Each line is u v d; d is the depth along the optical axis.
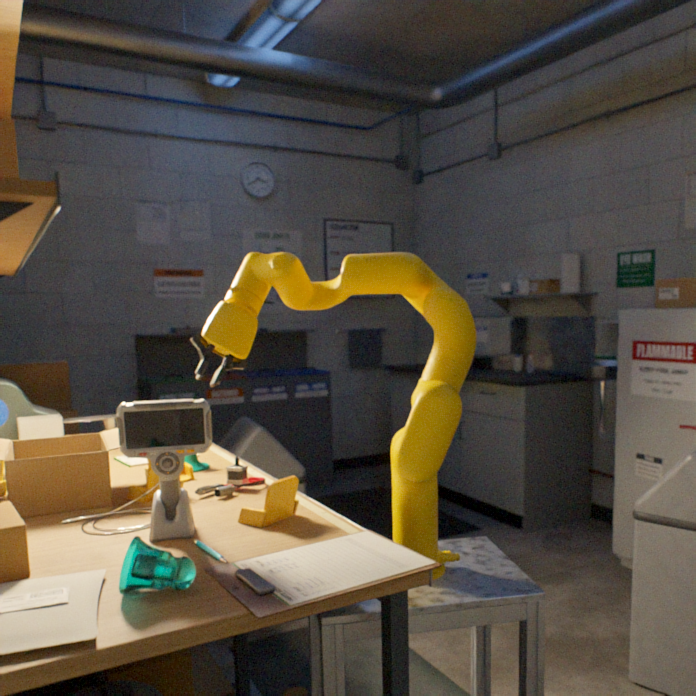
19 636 0.868
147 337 4.670
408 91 3.931
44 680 0.832
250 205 4.953
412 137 5.588
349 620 1.244
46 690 1.975
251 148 4.911
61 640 0.864
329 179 5.250
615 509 3.414
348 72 3.725
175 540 1.273
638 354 3.211
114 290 4.541
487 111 4.753
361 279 1.390
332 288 1.493
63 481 1.451
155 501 1.287
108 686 1.550
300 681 2.394
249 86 4.777
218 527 1.347
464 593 1.329
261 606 0.974
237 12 3.600
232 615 0.953
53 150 4.267
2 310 4.220
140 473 1.815
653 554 2.238
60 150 4.287
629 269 3.812
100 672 1.531
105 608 0.982
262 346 5.105
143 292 4.637
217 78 4.411
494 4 3.549
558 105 4.176
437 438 1.291
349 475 5.418
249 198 4.944
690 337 2.965
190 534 1.281
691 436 3.002
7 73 1.698
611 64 3.807
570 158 4.128
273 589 1.019
